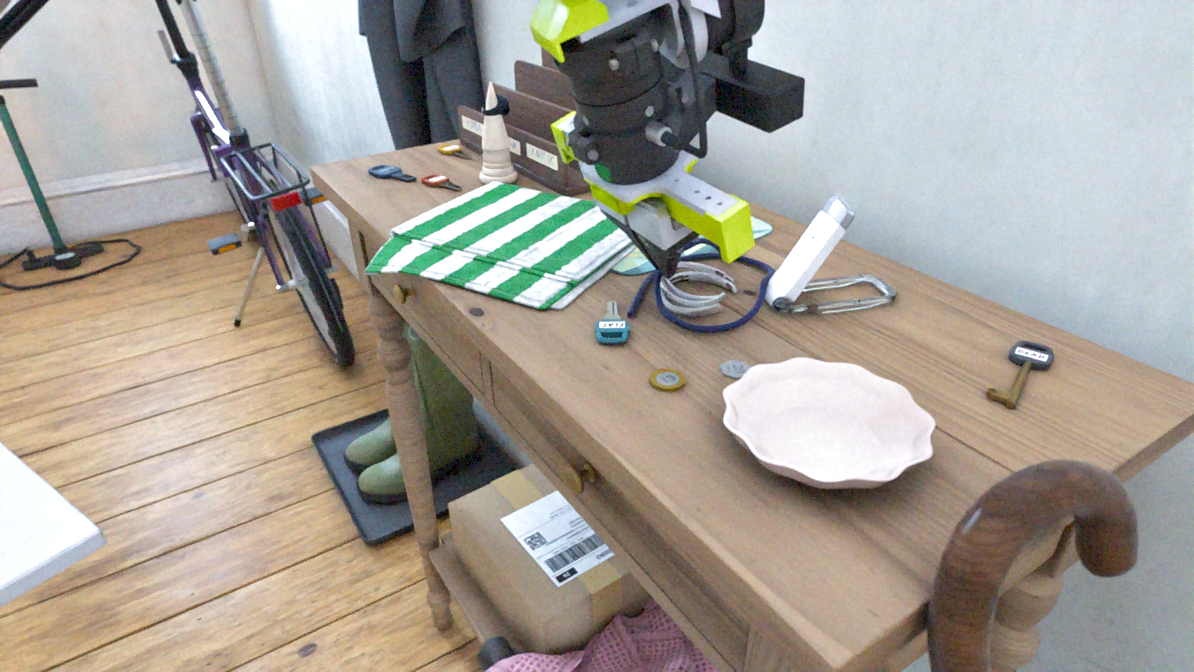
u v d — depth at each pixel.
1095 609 0.602
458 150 0.913
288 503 1.537
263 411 1.816
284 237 1.994
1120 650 0.594
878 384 0.435
